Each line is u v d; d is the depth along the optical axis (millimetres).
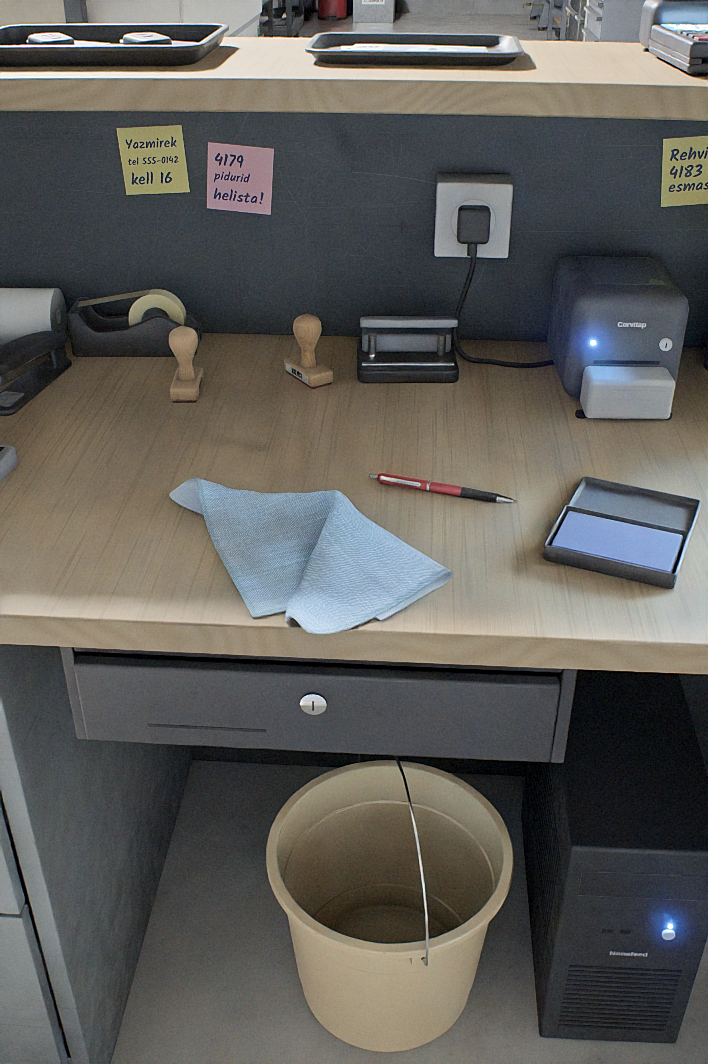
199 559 889
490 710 848
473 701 845
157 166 1219
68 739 1081
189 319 1277
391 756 1687
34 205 1253
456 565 882
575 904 1157
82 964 1150
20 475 1012
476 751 873
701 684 1568
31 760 975
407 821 1383
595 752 1230
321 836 1356
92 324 1282
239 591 846
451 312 1290
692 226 1214
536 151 1182
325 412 1129
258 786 1674
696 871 1117
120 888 1300
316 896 1389
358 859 1411
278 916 1464
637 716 1283
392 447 1061
